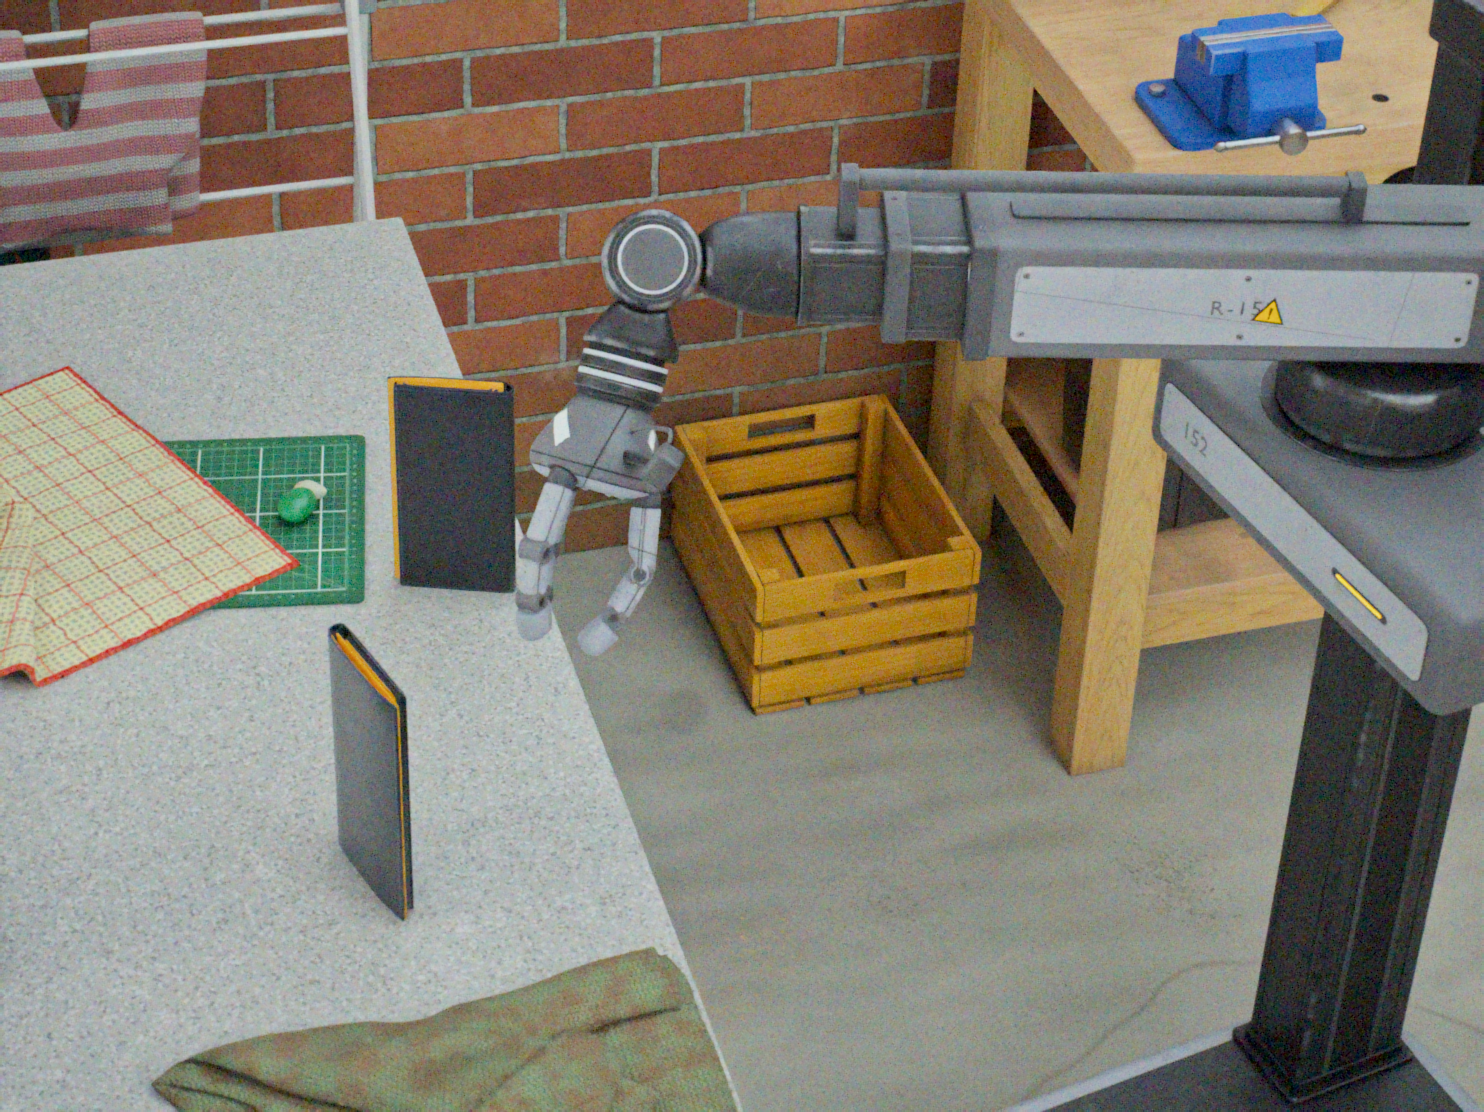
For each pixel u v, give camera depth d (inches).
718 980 125.68
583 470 77.05
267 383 99.73
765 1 136.13
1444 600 75.04
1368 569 77.23
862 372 149.30
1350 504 78.27
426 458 88.18
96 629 88.38
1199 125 118.19
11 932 78.07
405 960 77.71
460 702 86.41
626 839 81.83
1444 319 78.58
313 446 96.60
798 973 126.19
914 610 139.42
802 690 139.90
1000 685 142.53
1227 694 142.56
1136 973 126.87
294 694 86.45
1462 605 74.83
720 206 141.42
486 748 84.77
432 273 138.65
